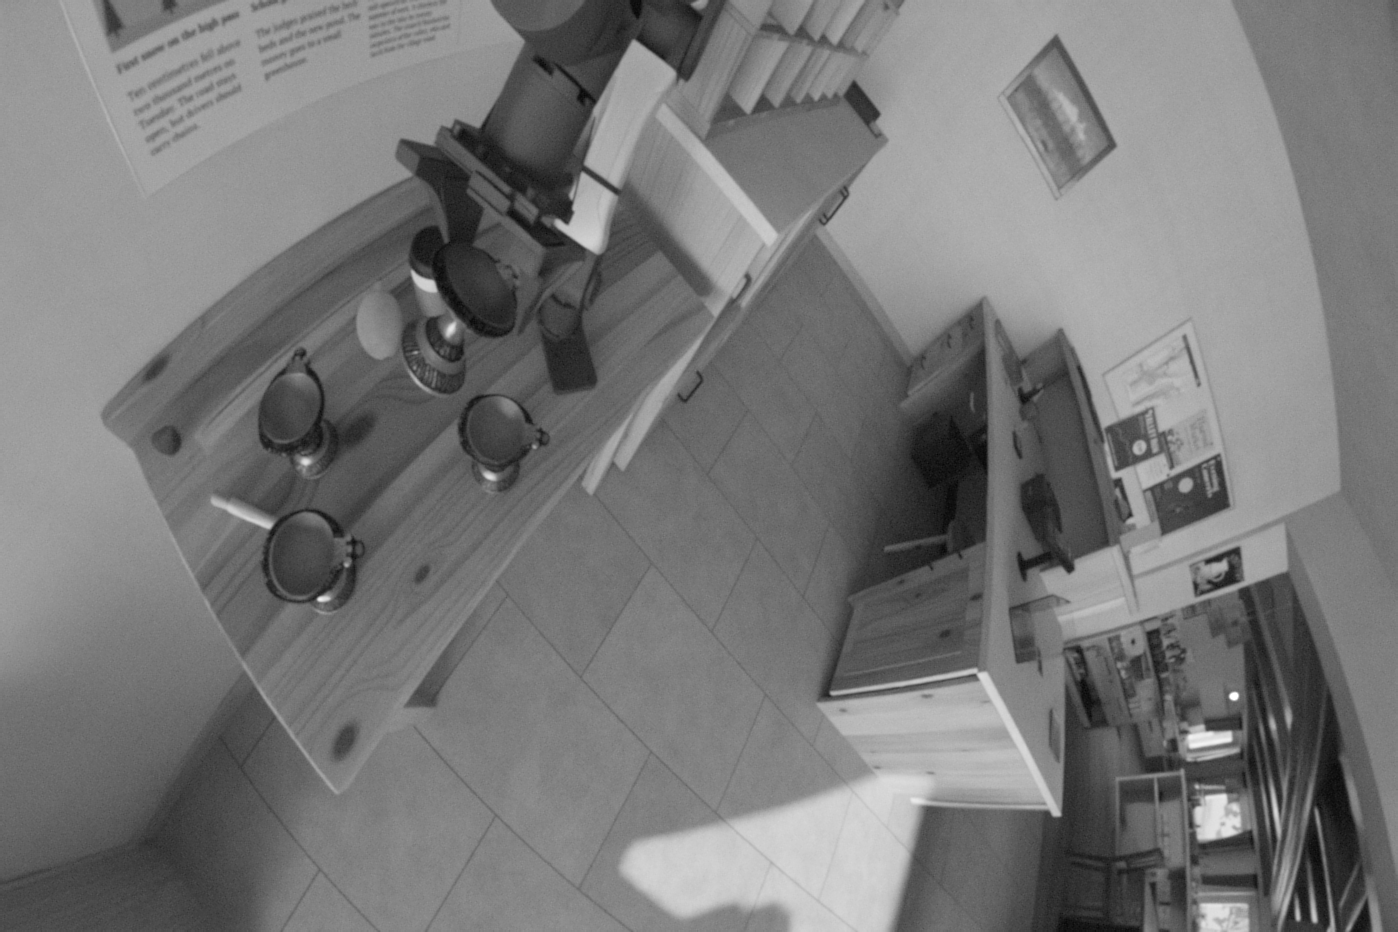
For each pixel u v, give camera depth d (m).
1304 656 1.655
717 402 1.730
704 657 1.386
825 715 1.587
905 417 2.622
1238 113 0.826
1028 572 1.325
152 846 0.452
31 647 0.162
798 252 1.831
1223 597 3.951
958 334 2.342
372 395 0.419
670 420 1.578
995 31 1.428
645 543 1.388
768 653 1.524
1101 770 3.714
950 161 1.965
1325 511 1.107
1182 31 0.844
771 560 1.650
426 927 0.777
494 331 0.270
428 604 0.404
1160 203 1.323
